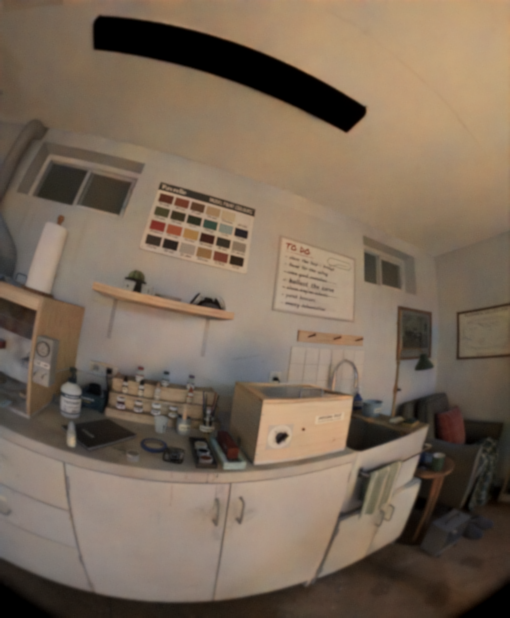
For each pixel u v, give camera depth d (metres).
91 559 0.223
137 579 0.239
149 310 1.123
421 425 0.874
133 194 1.236
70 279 1.001
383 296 1.749
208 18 0.601
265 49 0.721
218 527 0.437
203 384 1.120
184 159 1.411
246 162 1.408
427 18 0.424
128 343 1.041
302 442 0.653
